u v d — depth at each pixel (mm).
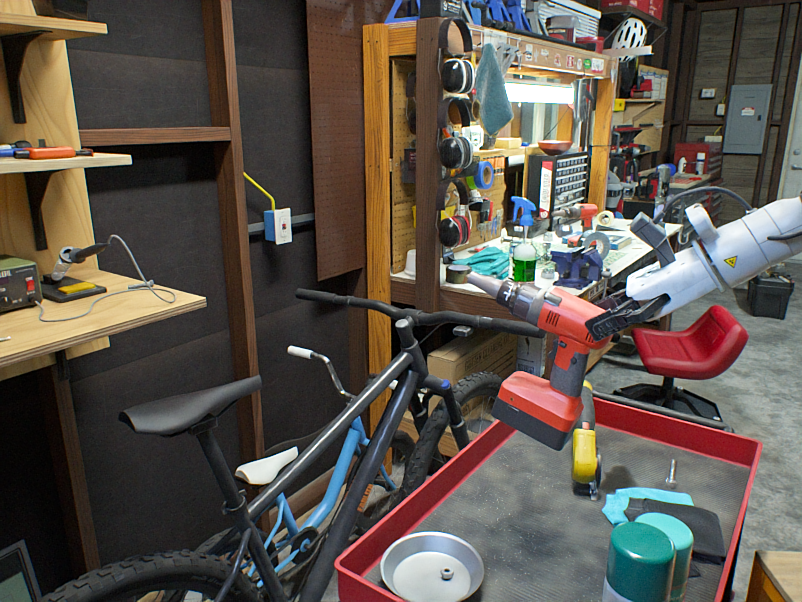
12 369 1405
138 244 1729
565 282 2235
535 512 1051
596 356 3362
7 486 1542
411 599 851
